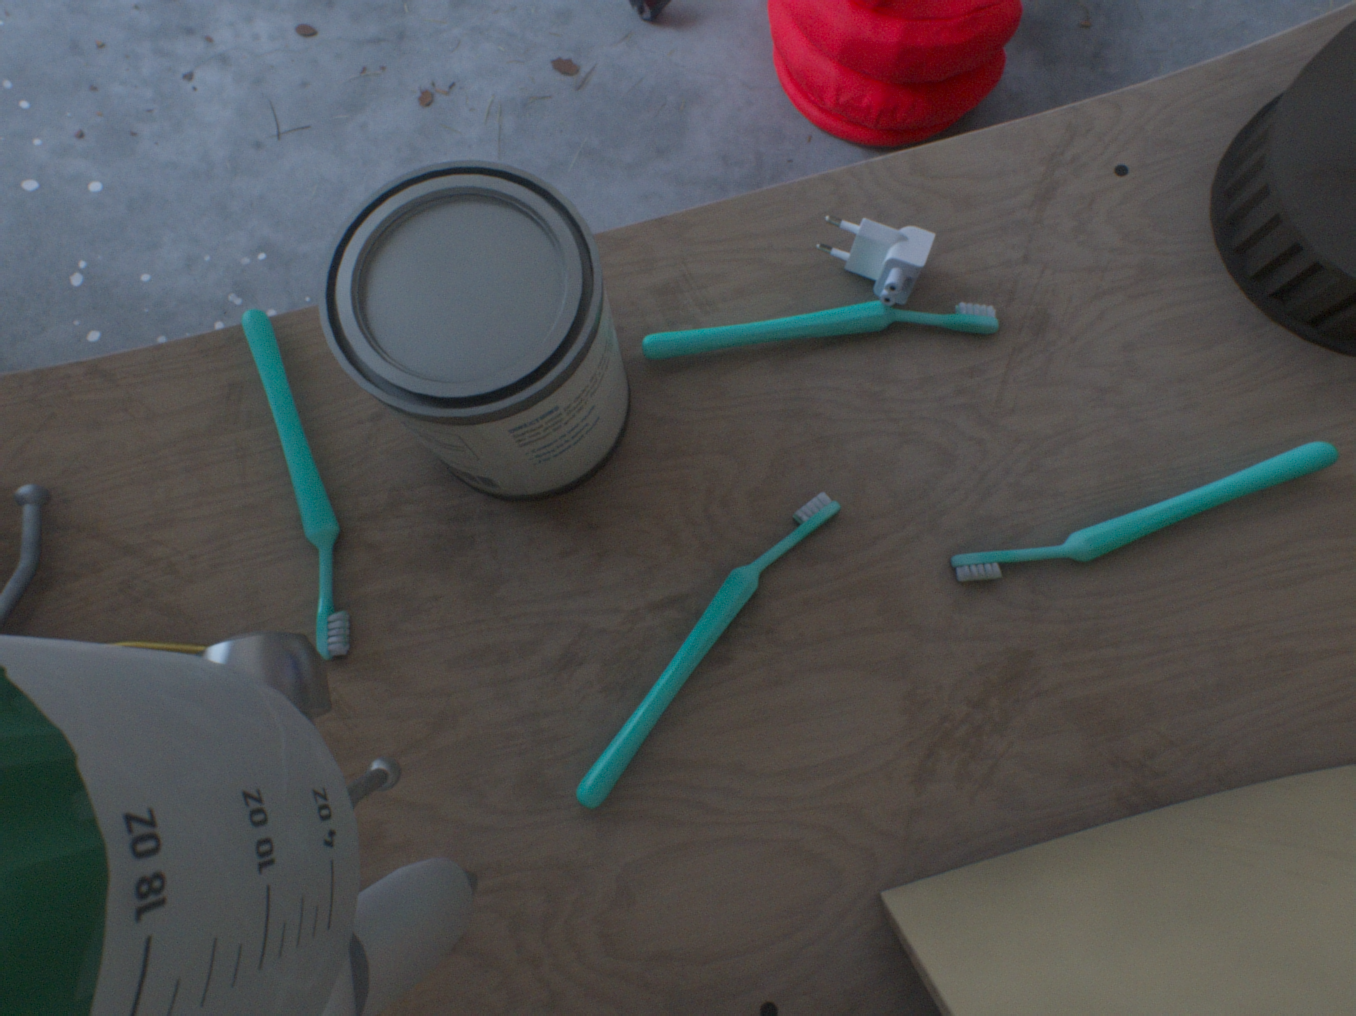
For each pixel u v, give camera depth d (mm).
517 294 324
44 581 422
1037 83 1524
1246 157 456
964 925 334
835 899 378
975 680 402
